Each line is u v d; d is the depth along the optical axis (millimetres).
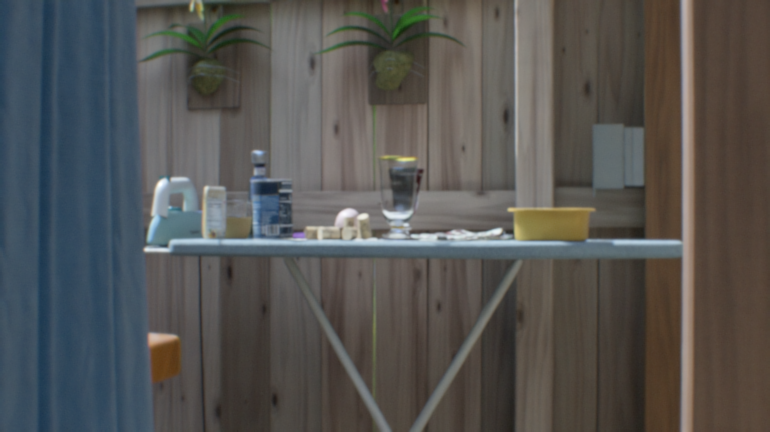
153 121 2964
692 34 910
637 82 2706
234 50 2898
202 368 2765
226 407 2918
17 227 743
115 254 893
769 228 897
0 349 716
